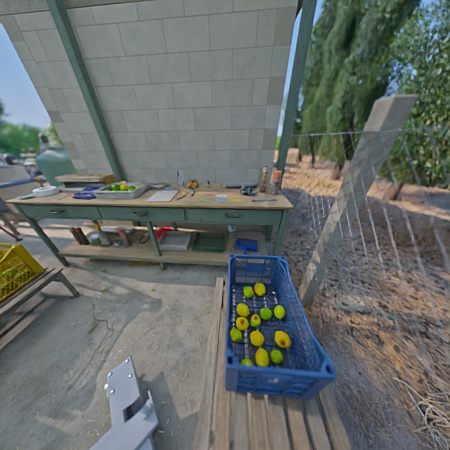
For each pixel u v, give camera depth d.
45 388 0.857
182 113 1.490
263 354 0.660
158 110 1.495
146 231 1.933
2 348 1.027
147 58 1.304
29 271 1.107
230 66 1.285
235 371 0.482
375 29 3.123
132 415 0.563
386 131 0.600
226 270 1.606
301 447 0.500
